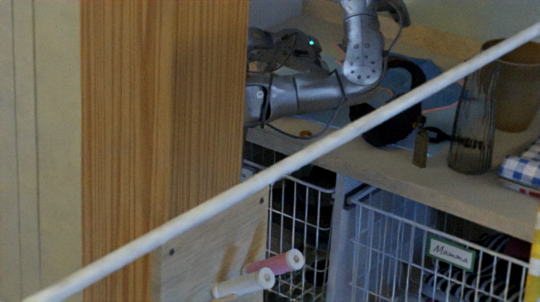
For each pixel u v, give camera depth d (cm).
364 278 268.7
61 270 311.6
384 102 265.1
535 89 251.4
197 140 103.4
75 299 312.0
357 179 242.4
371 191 256.5
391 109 37.3
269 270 106.1
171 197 102.9
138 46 99.1
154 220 104.4
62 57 287.0
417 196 235.5
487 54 41.6
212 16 100.0
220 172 107.4
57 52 287.4
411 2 297.7
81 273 28.2
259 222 112.2
